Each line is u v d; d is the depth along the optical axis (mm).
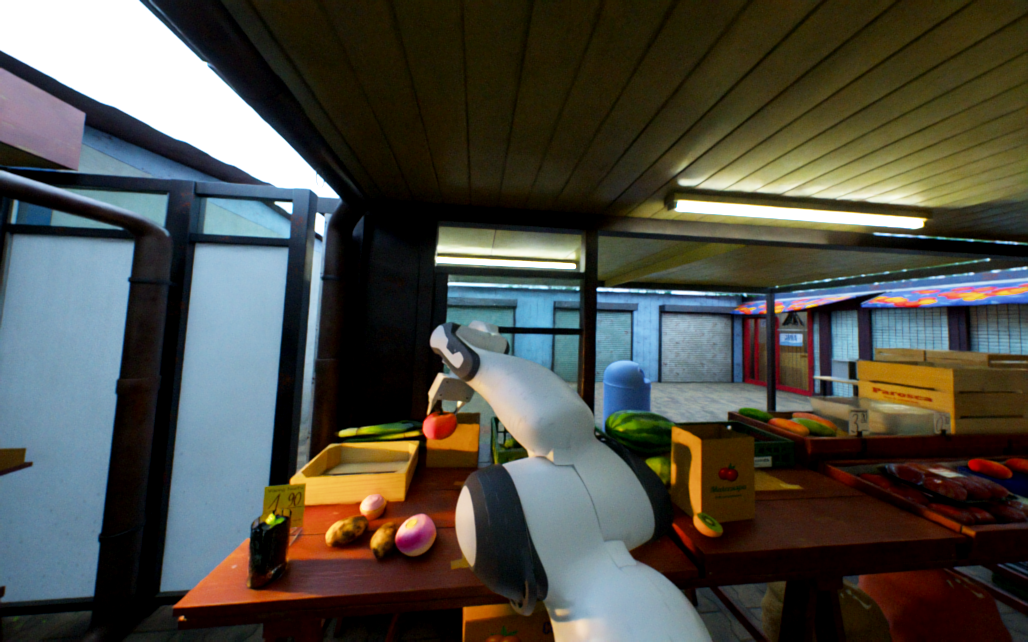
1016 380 1054
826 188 1005
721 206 1086
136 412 932
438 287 1184
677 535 638
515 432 283
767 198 1079
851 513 686
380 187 1058
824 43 510
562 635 176
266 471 1085
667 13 472
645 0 451
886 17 467
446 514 689
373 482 730
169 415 1034
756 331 5632
